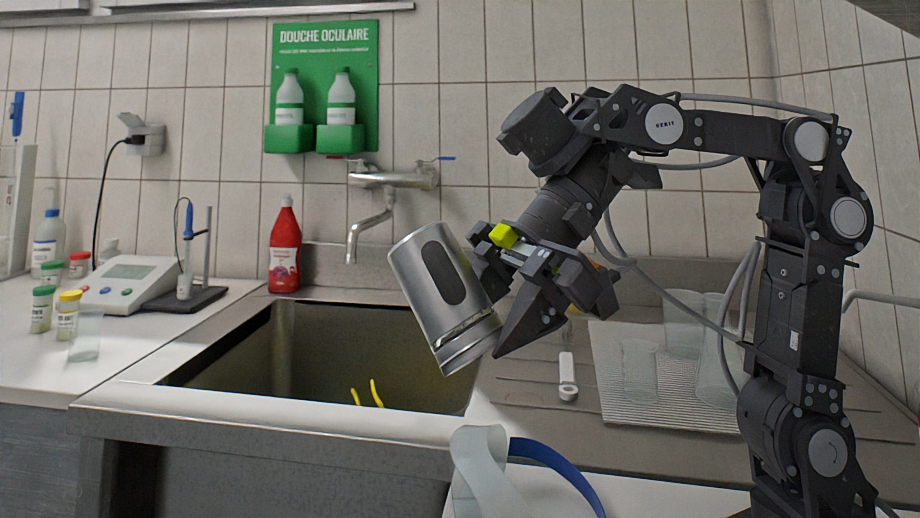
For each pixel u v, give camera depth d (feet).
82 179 5.489
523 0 4.860
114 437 2.796
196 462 2.954
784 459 1.685
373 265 4.697
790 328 1.791
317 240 4.912
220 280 4.945
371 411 2.777
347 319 4.345
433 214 4.739
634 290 4.260
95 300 4.160
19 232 5.139
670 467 2.323
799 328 1.760
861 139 3.144
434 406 4.118
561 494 2.168
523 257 1.681
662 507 2.090
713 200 4.315
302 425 2.660
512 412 2.782
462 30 4.932
